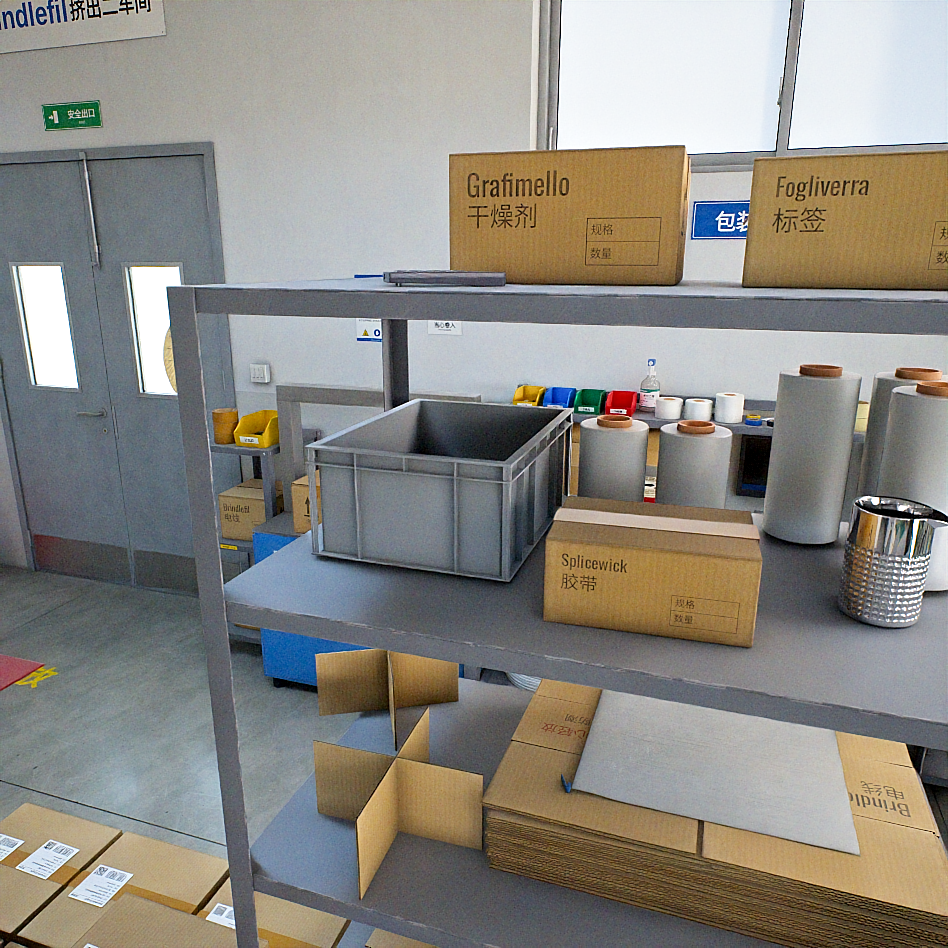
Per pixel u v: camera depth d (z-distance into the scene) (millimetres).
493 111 2990
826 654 827
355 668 1430
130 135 3548
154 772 2767
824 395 1060
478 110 3008
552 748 1176
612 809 1047
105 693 3270
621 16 2900
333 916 1696
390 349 1430
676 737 1205
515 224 938
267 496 3268
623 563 852
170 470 4005
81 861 1849
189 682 3357
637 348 3053
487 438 1363
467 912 1010
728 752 1169
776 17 2740
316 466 3674
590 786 1092
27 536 4475
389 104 3116
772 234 831
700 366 2992
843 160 790
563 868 1039
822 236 815
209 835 2464
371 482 1032
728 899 971
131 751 2884
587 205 907
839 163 792
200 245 3583
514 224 938
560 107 3057
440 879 1064
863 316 638
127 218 3675
